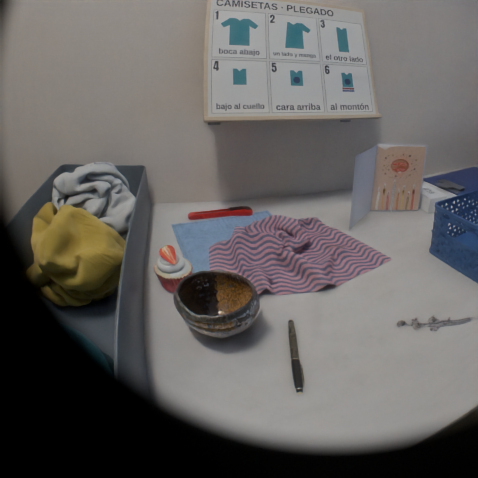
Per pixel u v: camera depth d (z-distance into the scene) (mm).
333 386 260
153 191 704
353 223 709
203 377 241
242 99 684
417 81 1035
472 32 1137
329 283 466
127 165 655
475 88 1183
